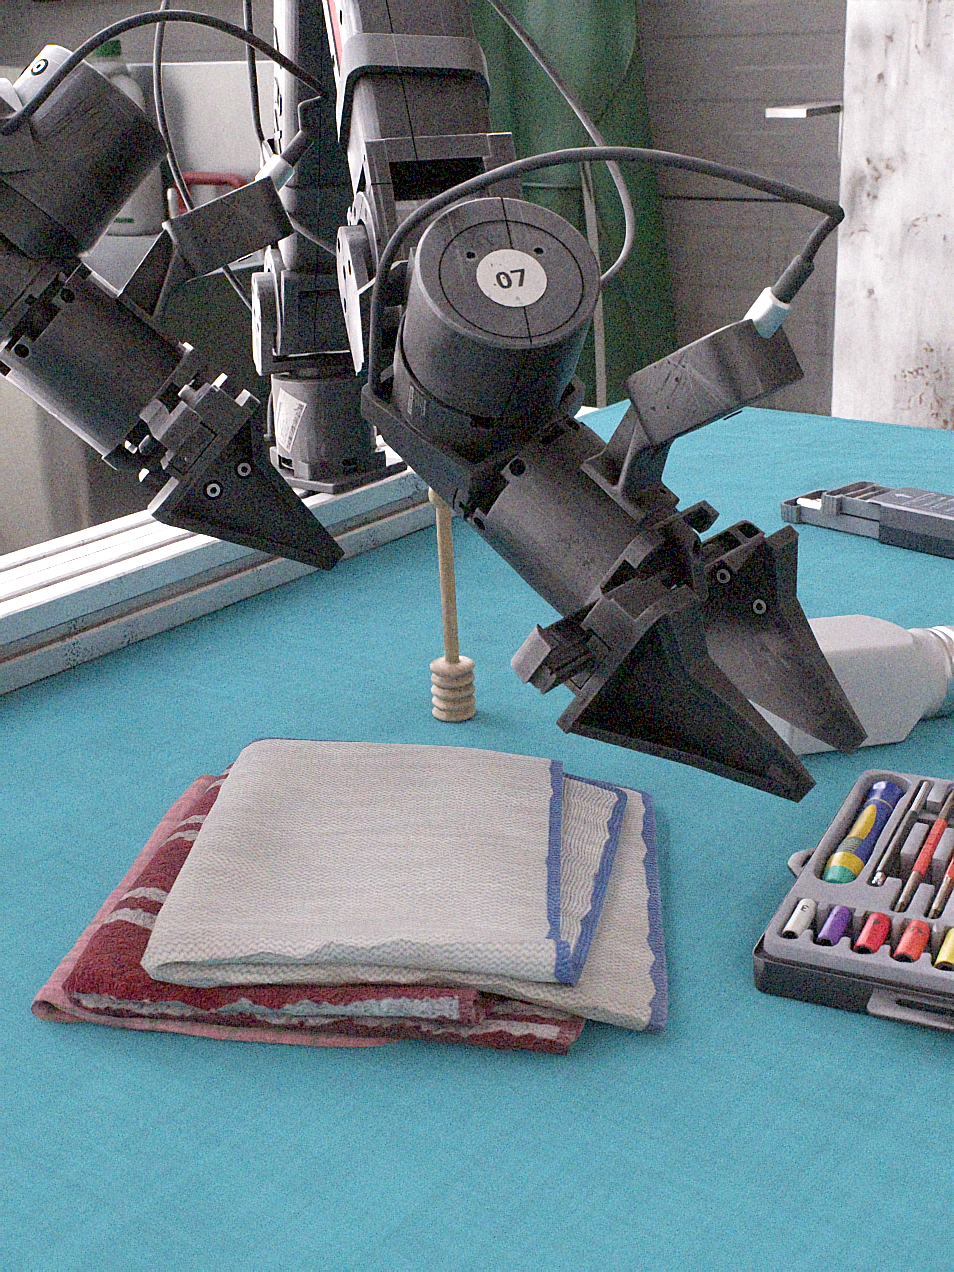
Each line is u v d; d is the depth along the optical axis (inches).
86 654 32.89
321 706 30.46
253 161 86.24
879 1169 17.75
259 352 38.06
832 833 23.47
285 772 24.58
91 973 20.42
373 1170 18.02
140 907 21.78
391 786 24.24
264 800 23.48
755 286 72.73
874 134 61.86
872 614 34.07
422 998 19.52
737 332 21.01
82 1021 20.89
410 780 24.41
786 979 20.74
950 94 58.07
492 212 21.85
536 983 19.98
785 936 21.14
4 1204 17.70
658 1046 20.01
